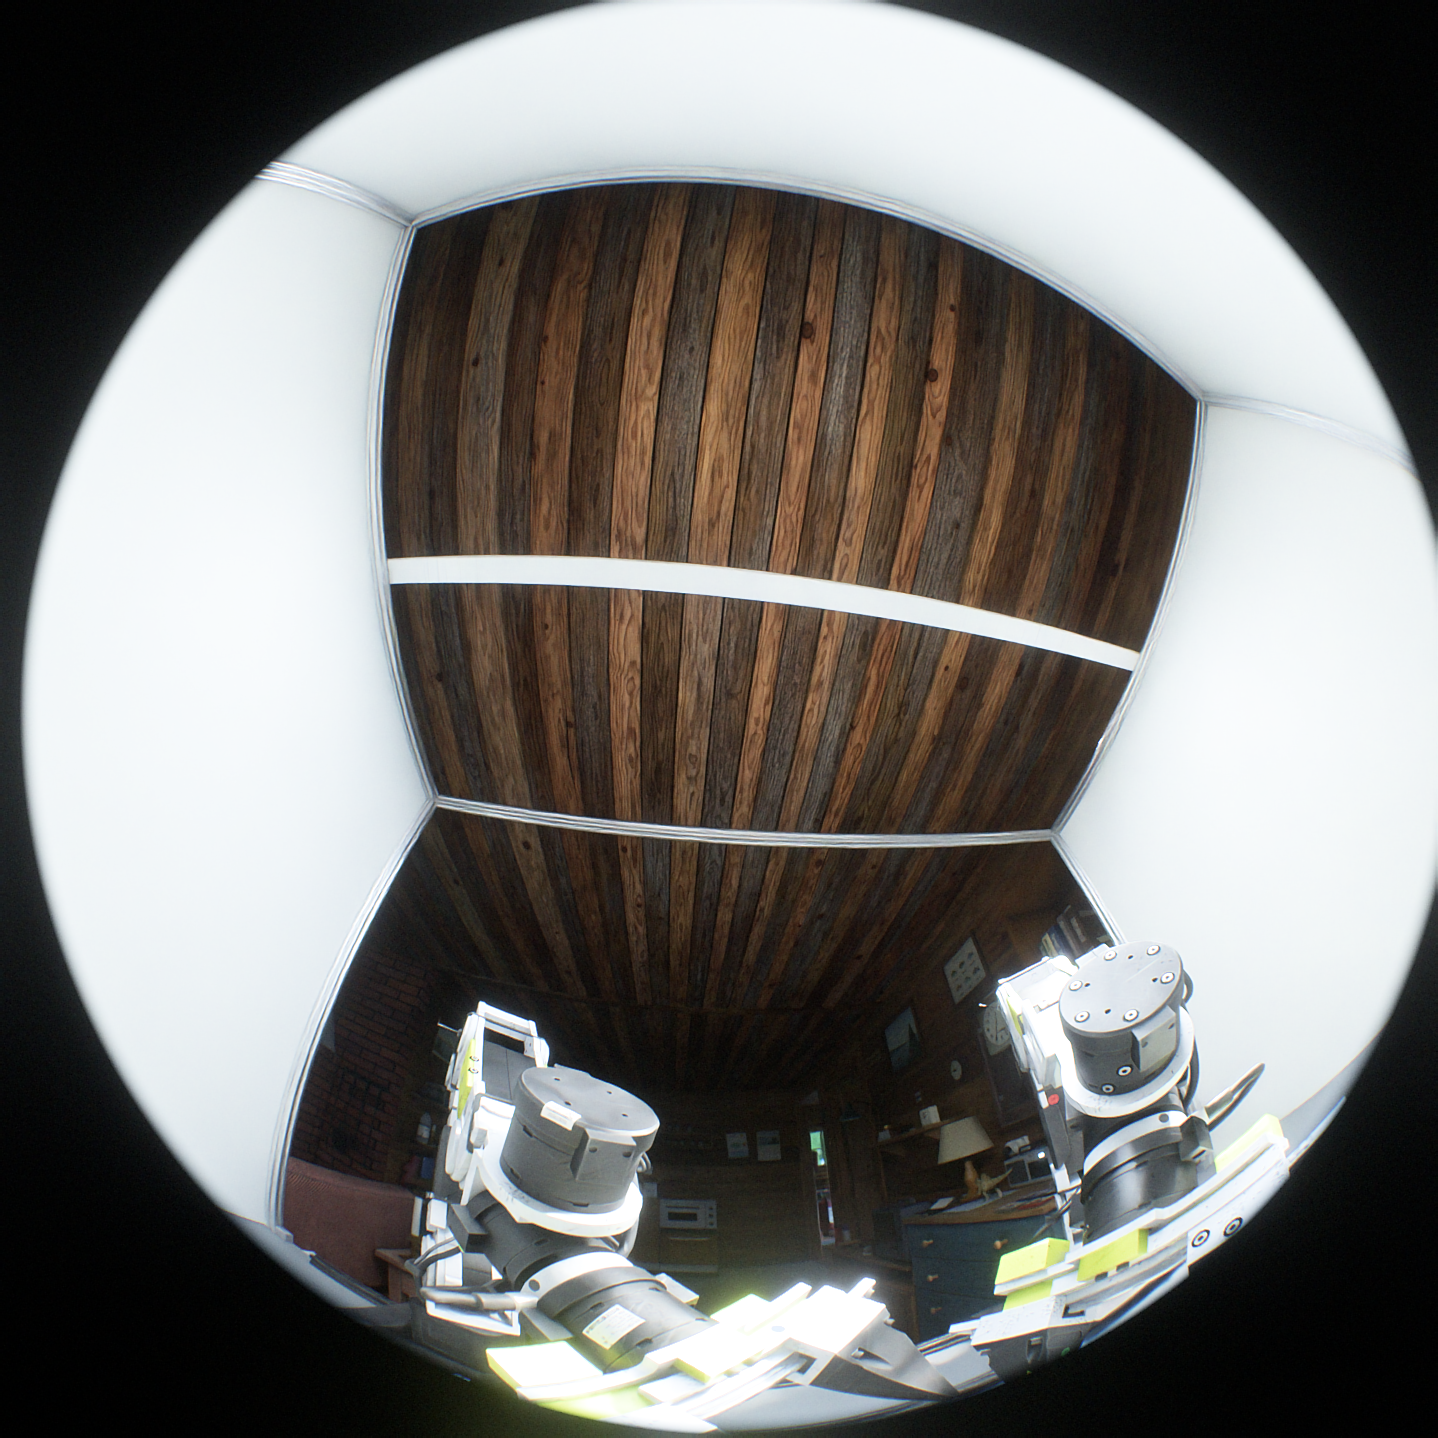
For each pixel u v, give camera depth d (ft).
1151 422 2.651
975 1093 4.390
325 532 1.198
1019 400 2.783
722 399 2.882
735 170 0.814
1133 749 2.096
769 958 6.767
